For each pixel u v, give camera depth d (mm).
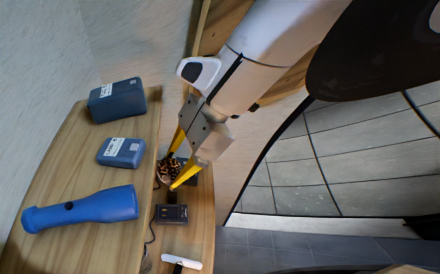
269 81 188
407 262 990
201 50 411
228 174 838
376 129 1299
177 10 386
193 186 722
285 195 1273
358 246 1043
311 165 1307
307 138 1411
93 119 334
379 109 1356
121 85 289
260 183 1387
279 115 522
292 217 1190
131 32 424
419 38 109
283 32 165
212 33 389
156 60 465
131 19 407
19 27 269
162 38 422
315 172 1276
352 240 1059
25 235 287
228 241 1316
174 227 682
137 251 213
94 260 227
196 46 406
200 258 600
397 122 1287
